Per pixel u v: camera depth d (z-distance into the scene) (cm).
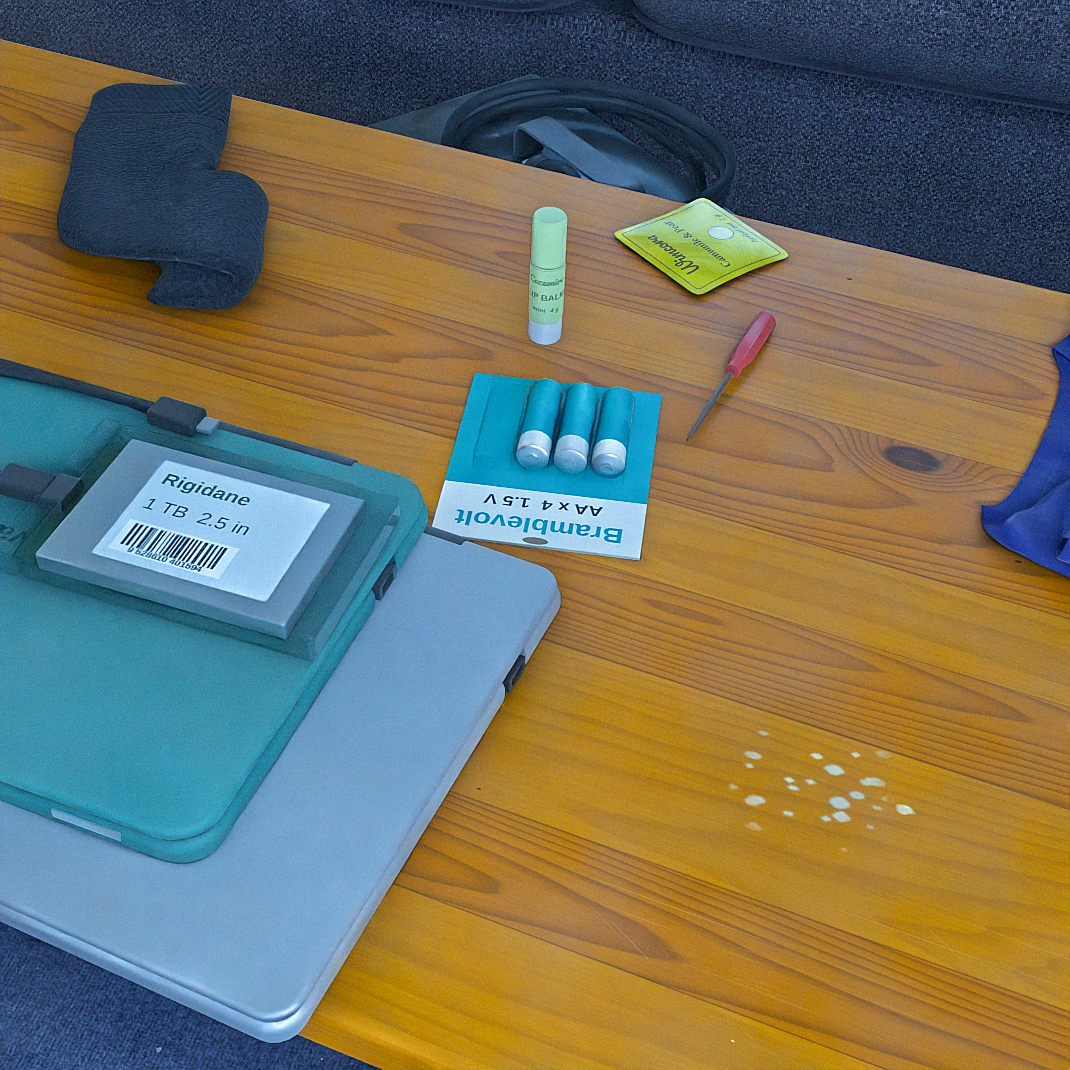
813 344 75.5
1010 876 53.6
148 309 76.0
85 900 49.5
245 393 71.5
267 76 142.5
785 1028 49.2
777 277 79.6
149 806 49.8
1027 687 59.8
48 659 54.2
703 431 70.5
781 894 52.8
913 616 62.4
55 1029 90.4
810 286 79.1
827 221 133.9
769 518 66.4
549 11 130.3
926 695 59.4
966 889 53.1
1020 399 72.8
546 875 53.0
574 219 83.0
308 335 74.9
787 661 60.5
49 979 92.7
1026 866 53.9
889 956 51.2
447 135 101.9
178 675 53.8
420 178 85.6
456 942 51.1
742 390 72.7
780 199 134.0
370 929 51.3
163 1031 90.5
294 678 53.9
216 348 73.9
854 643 61.3
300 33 138.5
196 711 52.7
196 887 50.0
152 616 55.8
